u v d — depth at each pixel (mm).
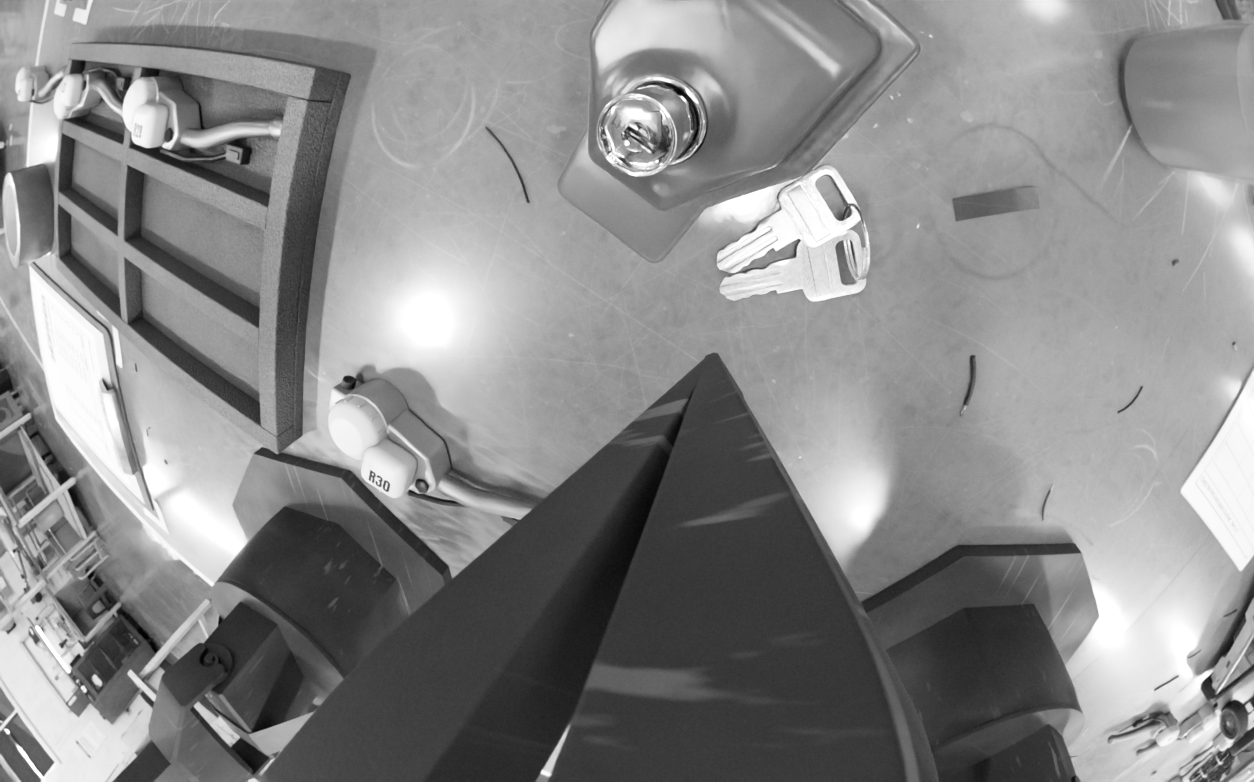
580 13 149
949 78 138
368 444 207
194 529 345
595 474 54
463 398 226
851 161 159
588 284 194
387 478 210
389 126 175
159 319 232
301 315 215
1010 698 172
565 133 170
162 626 2881
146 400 282
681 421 60
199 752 144
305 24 155
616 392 212
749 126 115
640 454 54
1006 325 173
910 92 144
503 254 193
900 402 195
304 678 240
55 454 2203
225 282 211
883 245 170
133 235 200
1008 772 163
